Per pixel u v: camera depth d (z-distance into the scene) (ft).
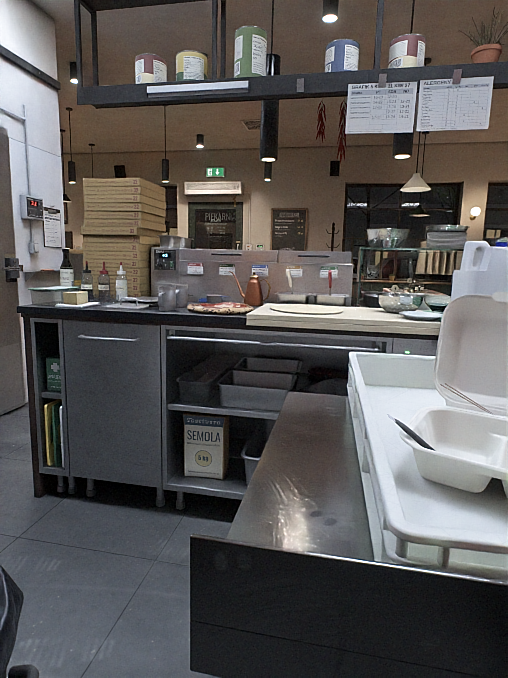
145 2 7.332
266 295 7.537
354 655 0.920
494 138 21.038
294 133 21.012
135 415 6.245
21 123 10.531
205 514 6.484
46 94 11.333
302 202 23.902
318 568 0.906
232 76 14.697
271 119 7.693
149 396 6.153
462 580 0.848
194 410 6.118
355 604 0.901
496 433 1.793
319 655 0.937
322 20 10.233
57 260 12.123
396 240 7.211
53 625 4.467
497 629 0.849
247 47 6.725
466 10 10.588
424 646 0.885
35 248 11.006
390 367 2.783
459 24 11.208
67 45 12.822
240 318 5.607
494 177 21.843
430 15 10.836
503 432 1.781
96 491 7.049
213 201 24.882
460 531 0.939
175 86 6.940
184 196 25.177
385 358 2.779
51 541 5.784
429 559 0.956
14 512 6.418
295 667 0.953
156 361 6.047
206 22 11.402
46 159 11.452
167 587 5.022
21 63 10.300
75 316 6.127
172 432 6.420
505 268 5.131
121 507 6.613
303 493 1.550
